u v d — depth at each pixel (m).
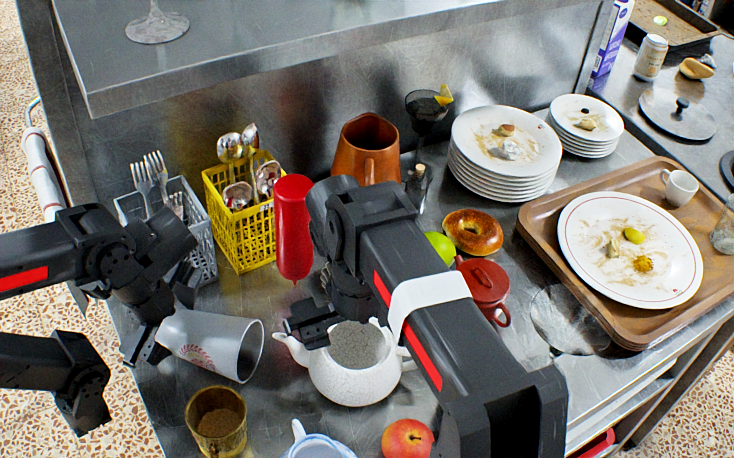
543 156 1.154
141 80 0.574
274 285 0.998
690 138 1.363
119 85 0.564
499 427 0.435
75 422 0.767
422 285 0.484
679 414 1.855
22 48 3.001
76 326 1.907
